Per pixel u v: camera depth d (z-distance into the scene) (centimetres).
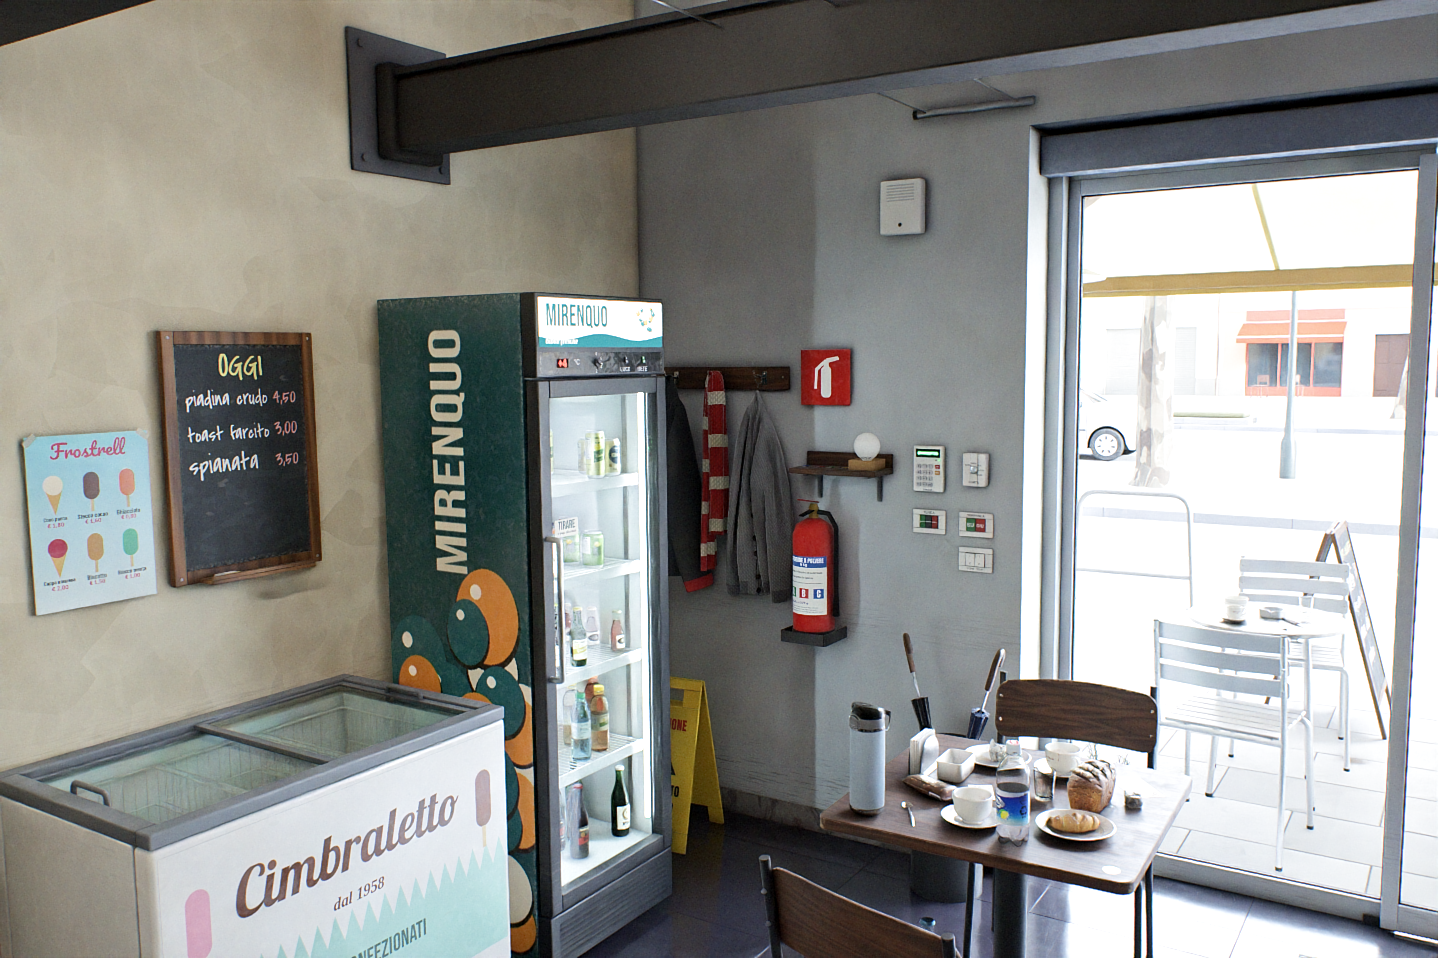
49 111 274.2
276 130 325.4
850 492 425.0
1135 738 341.2
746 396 445.1
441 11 373.8
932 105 394.4
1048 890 395.0
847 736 435.3
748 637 455.0
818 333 425.9
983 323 391.9
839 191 416.0
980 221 389.2
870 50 266.7
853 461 408.6
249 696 327.1
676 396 452.1
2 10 209.8
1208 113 361.2
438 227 377.2
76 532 283.2
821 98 288.9
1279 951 353.4
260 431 322.9
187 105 303.0
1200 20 228.8
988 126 384.7
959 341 397.1
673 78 296.3
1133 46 242.6
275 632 333.2
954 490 403.1
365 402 356.0
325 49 337.6
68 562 282.0
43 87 272.8
